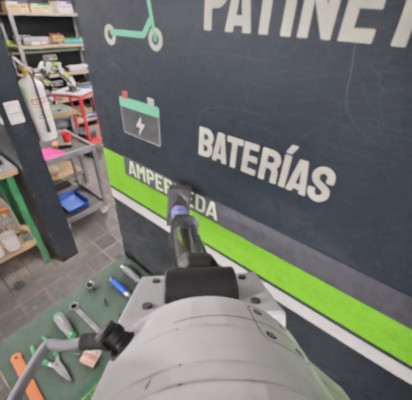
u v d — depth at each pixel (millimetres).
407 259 349
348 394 550
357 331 458
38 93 1450
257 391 55
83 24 571
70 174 2783
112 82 596
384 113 294
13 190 1622
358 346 472
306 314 524
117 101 617
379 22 262
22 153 1489
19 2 3120
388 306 397
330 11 284
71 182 2999
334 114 329
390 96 284
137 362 72
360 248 386
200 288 147
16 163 1564
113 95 616
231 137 448
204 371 60
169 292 146
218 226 580
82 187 2675
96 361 694
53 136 1634
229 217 543
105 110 667
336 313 472
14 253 1840
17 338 742
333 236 407
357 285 416
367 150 323
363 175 339
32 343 733
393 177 317
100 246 2194
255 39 350
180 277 152
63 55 4073
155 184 668
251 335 78
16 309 1695
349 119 320
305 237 443
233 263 605
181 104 490
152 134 585
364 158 329
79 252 2129
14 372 670
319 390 65
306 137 366
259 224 497
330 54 303
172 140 552
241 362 64
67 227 1938
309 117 351
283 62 341
